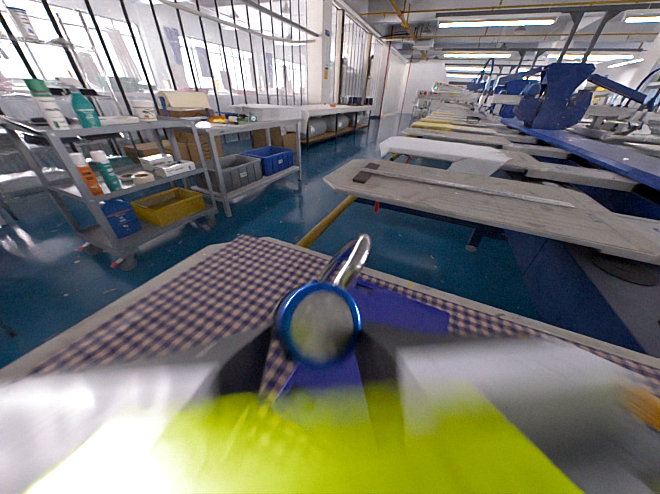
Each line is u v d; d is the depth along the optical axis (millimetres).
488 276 1709
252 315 288
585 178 1106
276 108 2442
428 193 700
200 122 2010
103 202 1484
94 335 254
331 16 6383
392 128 9475
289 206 2552
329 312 77
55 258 1615
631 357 268
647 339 391
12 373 218
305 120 4479
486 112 2748
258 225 2160
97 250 1671
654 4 2101
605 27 8889
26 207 2210
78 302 1310
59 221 2029
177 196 2064
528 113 2730
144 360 50
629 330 406
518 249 905
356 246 89
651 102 2353
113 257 1658
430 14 7982
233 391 51
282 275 353
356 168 893
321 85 6864
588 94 2464
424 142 1495
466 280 1657
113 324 266
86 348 241
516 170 1234
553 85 2539
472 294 1540
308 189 3028
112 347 244
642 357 269
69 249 1708
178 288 319
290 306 74
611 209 1163
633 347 390
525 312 1431
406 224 2341
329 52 6779
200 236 1950
